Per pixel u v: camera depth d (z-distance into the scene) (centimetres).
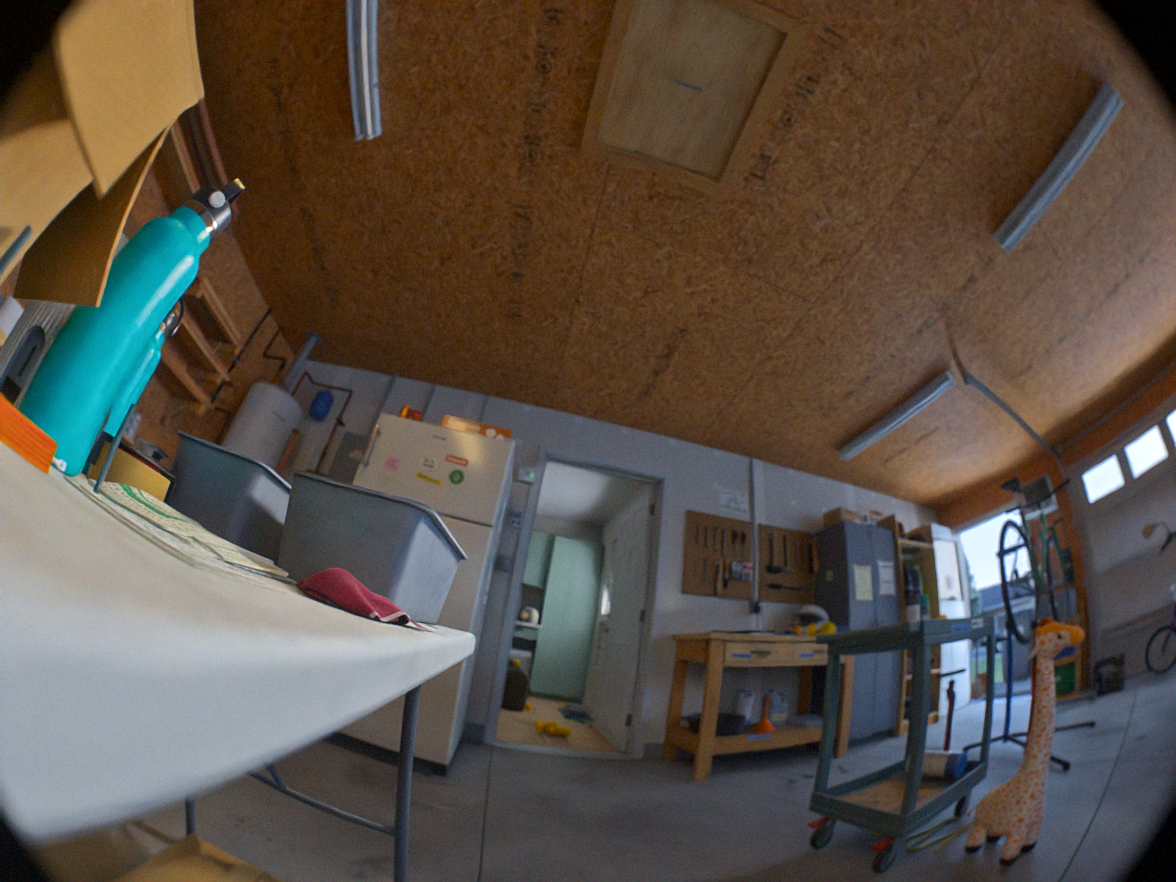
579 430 302.7
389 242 175.8
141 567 5.4
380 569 40.3
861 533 266.0
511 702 315.2
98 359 10.6
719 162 122.4
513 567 248.5
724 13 66.6
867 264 143.1
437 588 57.9
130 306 12.4
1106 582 106.0
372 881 45.1
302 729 7.9
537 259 182.5
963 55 38.1
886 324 169.9
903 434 251.0
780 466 328.7
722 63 84.8
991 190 79.2
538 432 295.0
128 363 13.8
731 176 125.4
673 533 280.9
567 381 271.2
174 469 37.7
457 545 60.1
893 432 252.0
